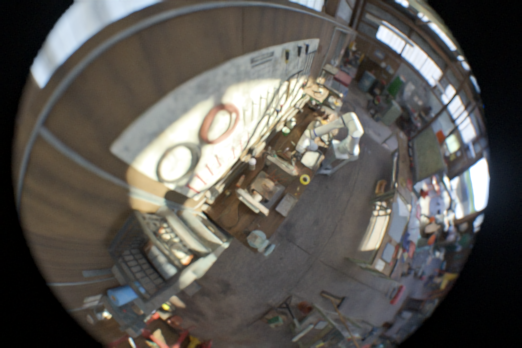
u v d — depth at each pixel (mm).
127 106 273
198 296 1438
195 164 680
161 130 422
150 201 589
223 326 1118
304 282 1593
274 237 2002
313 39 822
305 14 514
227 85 550
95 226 289
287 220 2128
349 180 2437
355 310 1014
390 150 2844
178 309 1215
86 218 239
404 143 1947
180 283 491
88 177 231
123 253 510
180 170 657
